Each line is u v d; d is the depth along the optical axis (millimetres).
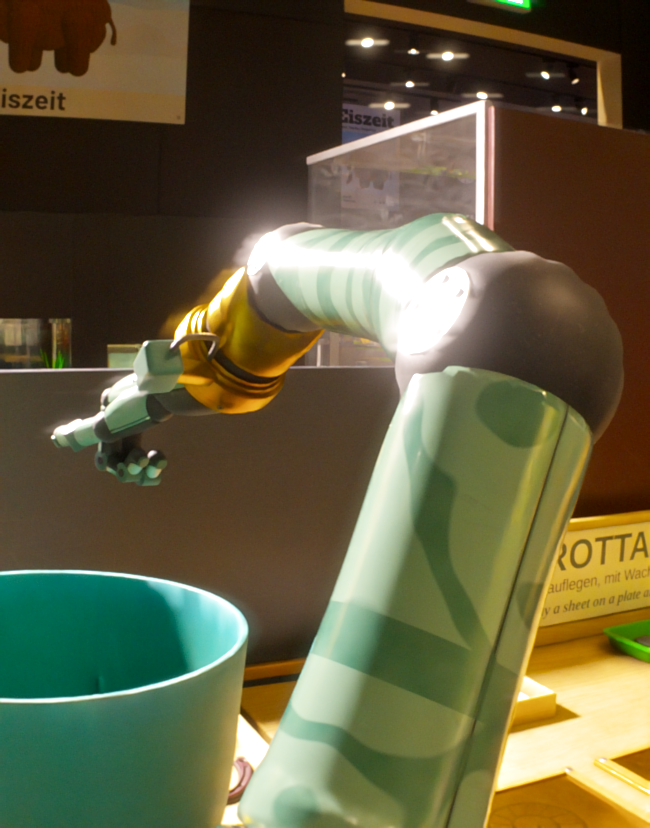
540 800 983
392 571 256
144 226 3773
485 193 1462
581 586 1524
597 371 280
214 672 614
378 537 265
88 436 579
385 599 253
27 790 545
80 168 3639
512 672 253
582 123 1511
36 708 536
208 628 773
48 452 1213
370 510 275
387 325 336
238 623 716
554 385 275
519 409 269
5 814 547
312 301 433
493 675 247
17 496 1200
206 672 605
